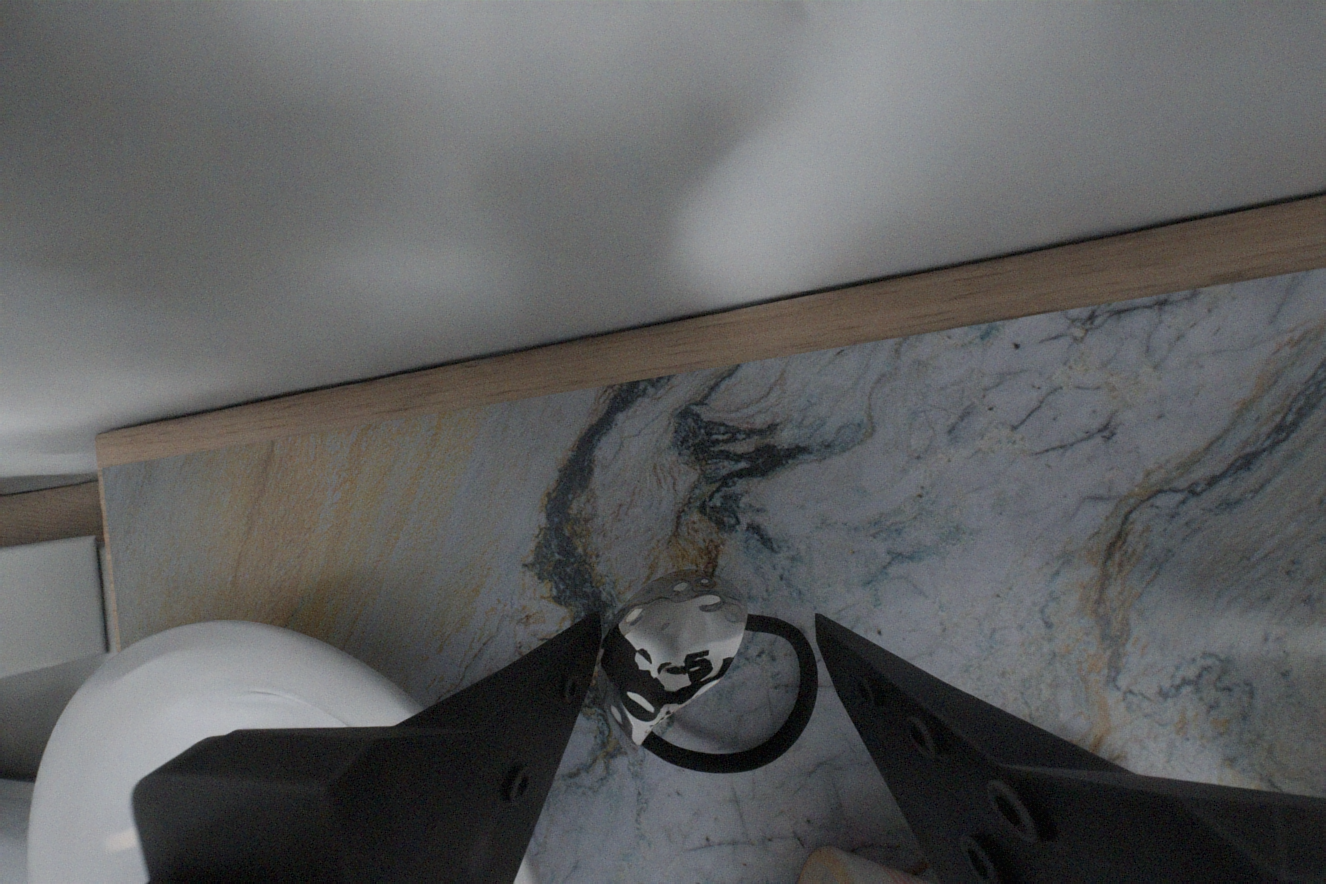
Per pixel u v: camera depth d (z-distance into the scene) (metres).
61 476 0.335
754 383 0.111
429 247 0.071
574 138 0.051
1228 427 0.088
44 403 0.134
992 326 0.098
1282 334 0.086
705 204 0.068
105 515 0.176
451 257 0.075
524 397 0.129
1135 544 0.092
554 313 0.108
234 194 0.054
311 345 0.110
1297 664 0.085
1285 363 0.086
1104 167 0.071
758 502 0.111
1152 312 0.091
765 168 0.061
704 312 0.121
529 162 0.054
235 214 0.057
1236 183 0.081
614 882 0.121
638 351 0.120
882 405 0.104
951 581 0.100
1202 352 0.089
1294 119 0.064
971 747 0.052
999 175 0.069
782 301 0.112
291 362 0.122
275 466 0.151
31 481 0.345
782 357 0.109
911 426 0.102
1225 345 0.088
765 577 0.110
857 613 0.105
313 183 0.053
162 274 0.070
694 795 0.115
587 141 0.052
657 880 0.118
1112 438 0.093
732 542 0.112
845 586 0.106
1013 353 0.097
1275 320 0.086
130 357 0.104
